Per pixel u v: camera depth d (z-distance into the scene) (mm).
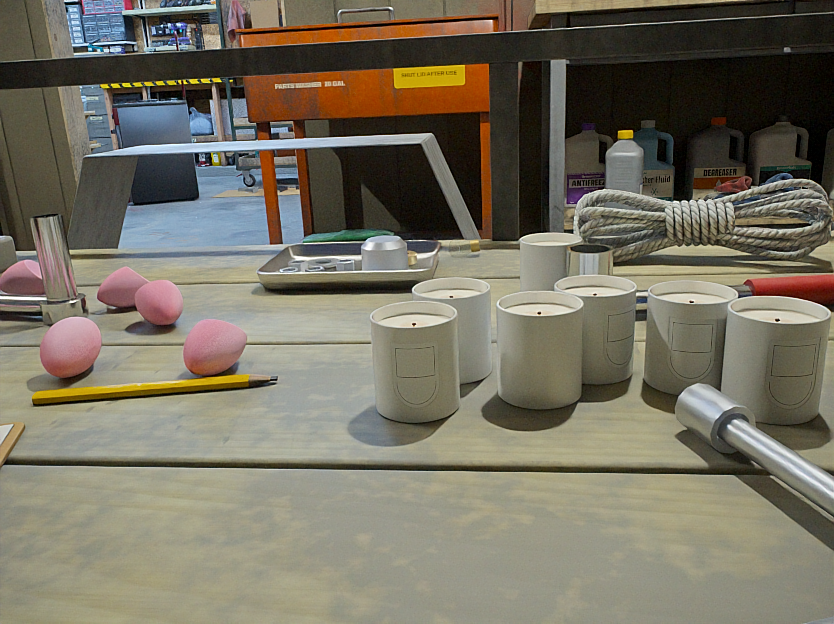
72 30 7649
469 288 538
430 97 2169
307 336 626
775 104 2629
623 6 2023
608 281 524
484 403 477
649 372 488
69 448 444
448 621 286
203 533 352
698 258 815
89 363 557
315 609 297
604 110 2700
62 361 535
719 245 803
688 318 455
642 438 421
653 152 2478
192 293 781
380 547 334
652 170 2497
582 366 495
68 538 354
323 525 354
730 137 2681
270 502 376
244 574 321
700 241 805
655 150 2476
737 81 2620
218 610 299
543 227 2764
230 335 541
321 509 367
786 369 417
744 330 425
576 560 319
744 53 2089
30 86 959
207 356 526
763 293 619
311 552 333
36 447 448
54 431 468
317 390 511
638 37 860
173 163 4903
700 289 499
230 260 923
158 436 454
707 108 2659
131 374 558
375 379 464
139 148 1119
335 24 2129
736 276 740
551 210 2275
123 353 605
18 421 486
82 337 551
